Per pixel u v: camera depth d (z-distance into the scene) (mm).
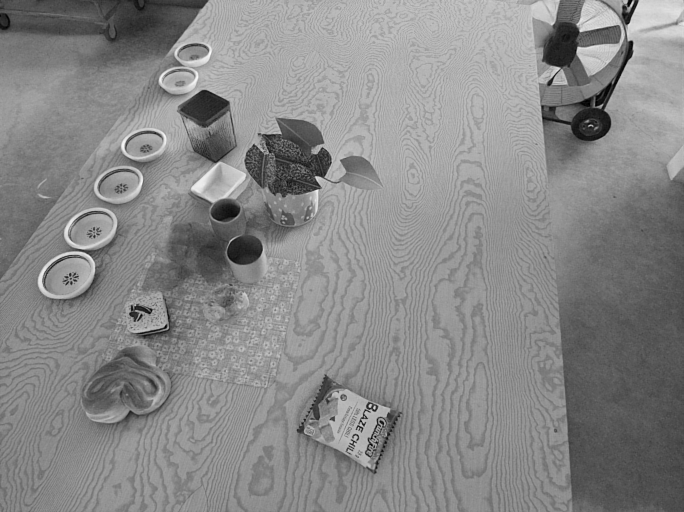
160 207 1097
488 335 917
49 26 3263
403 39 1545
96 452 776
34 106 2727
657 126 2715
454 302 960
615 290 2040
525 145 1246
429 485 757
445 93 1374
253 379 856
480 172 1183
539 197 1136
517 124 1297
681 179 2429
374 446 759
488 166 1196
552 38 2337
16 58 3023
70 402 825
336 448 769
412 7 1675
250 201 1112
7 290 957
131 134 1203
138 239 1041
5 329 905
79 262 991
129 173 1141
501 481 762
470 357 889
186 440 792
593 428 1688
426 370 873
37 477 751
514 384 859
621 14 2168
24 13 3033
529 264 1018
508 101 1358
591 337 1904
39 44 3123
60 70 2944
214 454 779
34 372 856
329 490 750
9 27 3256
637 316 1965
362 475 765
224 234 1010
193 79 1380
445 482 760
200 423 809
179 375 859
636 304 1999
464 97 1365
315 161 953
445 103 1346
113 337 899
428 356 889
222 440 793
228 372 863
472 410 830
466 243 1049
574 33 2243
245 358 880
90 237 1032
